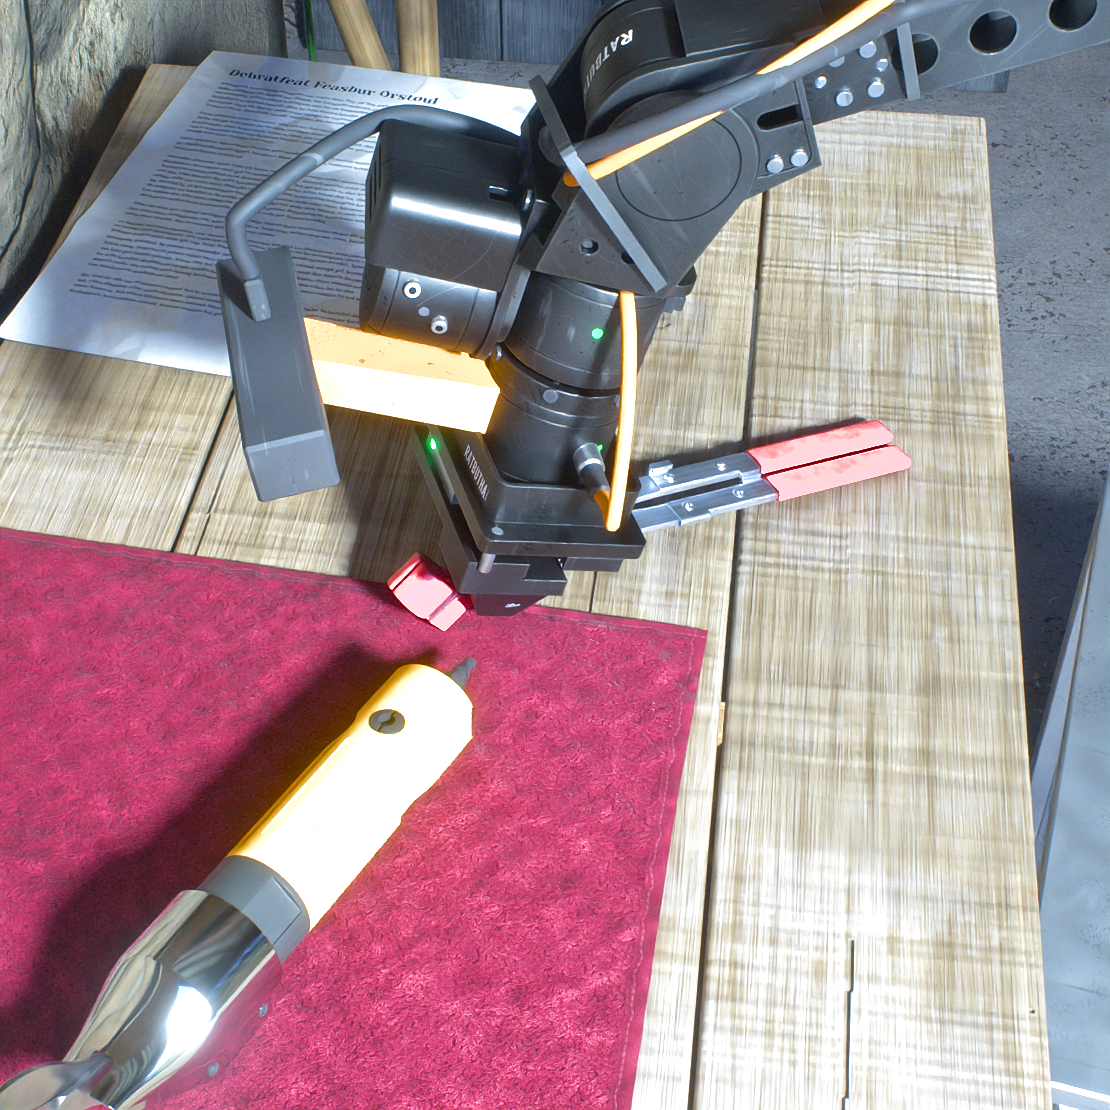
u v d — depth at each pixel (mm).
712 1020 692
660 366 960
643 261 674
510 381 743
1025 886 734
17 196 1057
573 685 801
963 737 787
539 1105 662
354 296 999
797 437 921
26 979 698
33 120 1098
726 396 943
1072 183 2517
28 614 830
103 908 720
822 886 734
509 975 699
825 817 757
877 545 868
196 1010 635
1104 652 1087
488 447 762
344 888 701
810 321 986
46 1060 674
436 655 813
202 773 767
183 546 867
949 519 880
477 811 753
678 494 892
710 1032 688
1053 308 2324
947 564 859
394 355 740
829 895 731
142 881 729
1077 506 2072
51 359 963
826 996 699
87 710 790
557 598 844
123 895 725
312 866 682
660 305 728
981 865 741
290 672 806
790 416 932
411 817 751
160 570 850
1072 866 980
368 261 692
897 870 739
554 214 681
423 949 707
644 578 853
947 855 744
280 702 794
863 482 898
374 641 818
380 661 810
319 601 835
